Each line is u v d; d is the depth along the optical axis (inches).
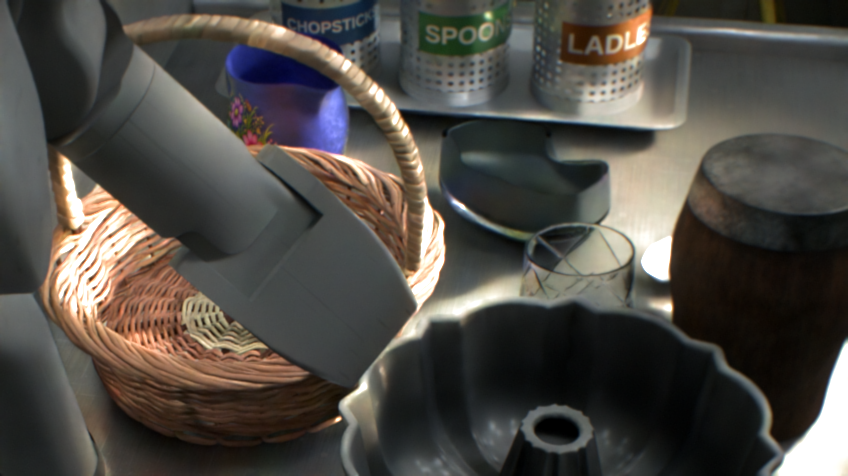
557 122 53.10
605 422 40.98
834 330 38.31
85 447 27.94
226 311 31.13
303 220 31.18
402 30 57.96
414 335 39.09
